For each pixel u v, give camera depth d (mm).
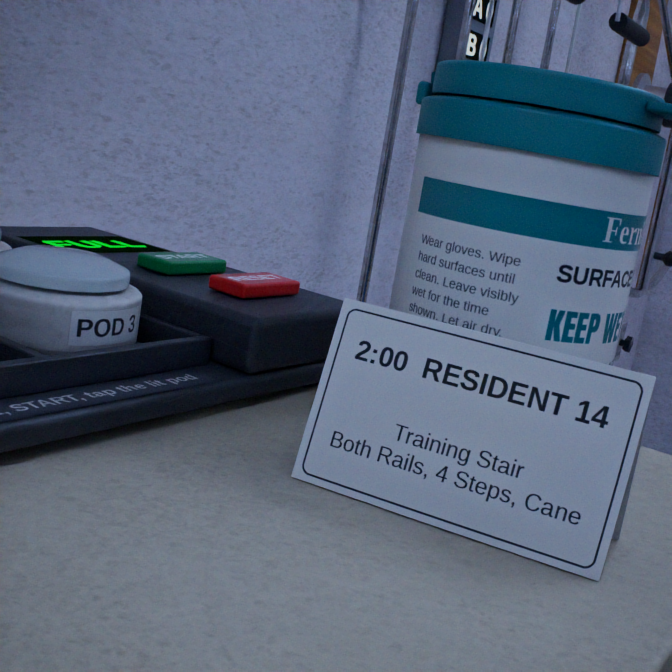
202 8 886
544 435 337
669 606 311
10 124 740
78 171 812
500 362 348
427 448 352
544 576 320
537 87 399
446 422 352
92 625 243
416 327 363
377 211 1151
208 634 249
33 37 736
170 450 378
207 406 423
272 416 444
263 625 259
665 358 2615
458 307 425
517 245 411
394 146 1250
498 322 418
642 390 327
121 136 844
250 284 478
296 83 1038
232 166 984
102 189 841
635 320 2574
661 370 2624
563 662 264
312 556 306
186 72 891
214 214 980
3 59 718
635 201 422
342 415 368
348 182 1179
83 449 363
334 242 1188
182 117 903
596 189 407
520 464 338
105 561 279
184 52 882
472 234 418
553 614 293
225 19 916
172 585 272
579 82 396
